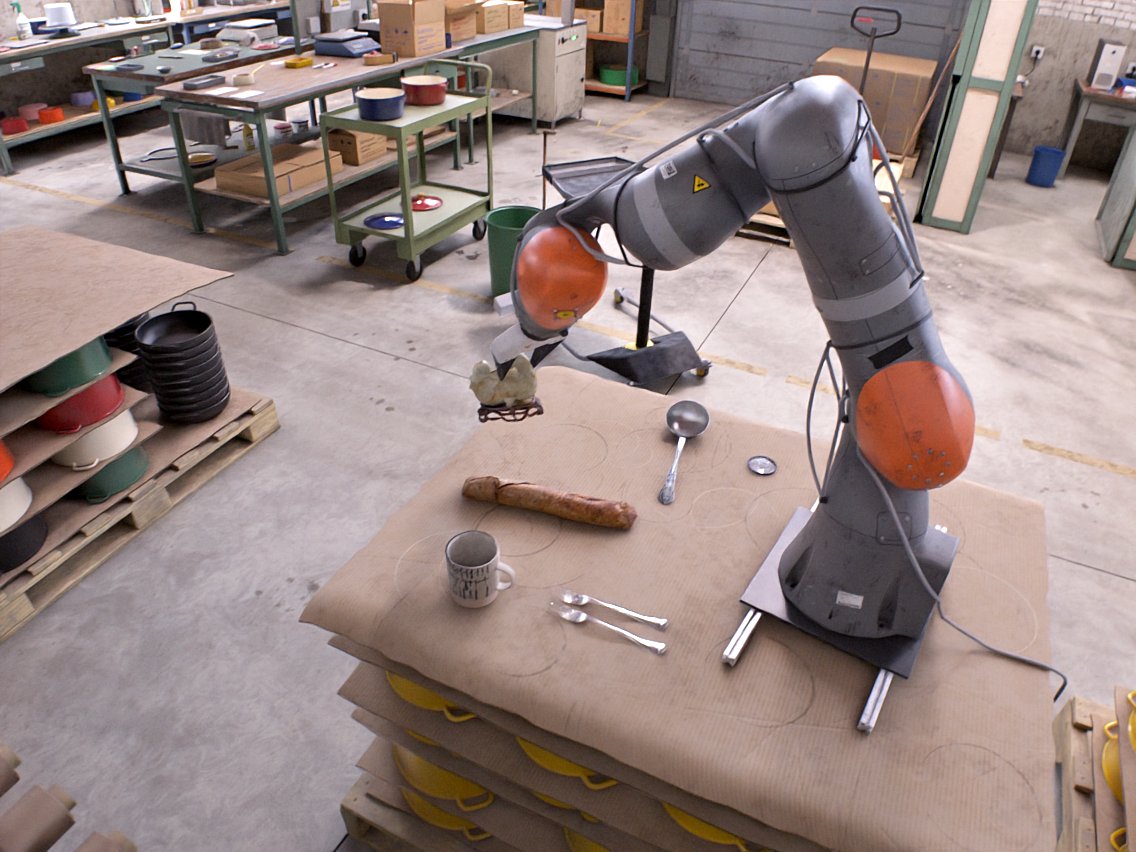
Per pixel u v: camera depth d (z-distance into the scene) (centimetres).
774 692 113.6
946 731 108.5
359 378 320.9
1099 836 155.3
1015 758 104.9
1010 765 103.9
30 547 209.1
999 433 306.1
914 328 94.0
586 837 128.9
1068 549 251.0
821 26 689.9
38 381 205.8
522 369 139.9
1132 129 495.8
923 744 106.7
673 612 125.8
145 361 251.0
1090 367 355.1
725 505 148.2
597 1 773.9
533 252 105.2
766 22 708.6
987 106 451.4
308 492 260.7
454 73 515.9
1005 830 96.1
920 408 95.2
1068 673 208.8
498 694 113.0
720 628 123.4
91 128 639.3
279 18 720.0
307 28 476.1
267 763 179.1
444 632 120.6
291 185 427.4
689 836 118.0
